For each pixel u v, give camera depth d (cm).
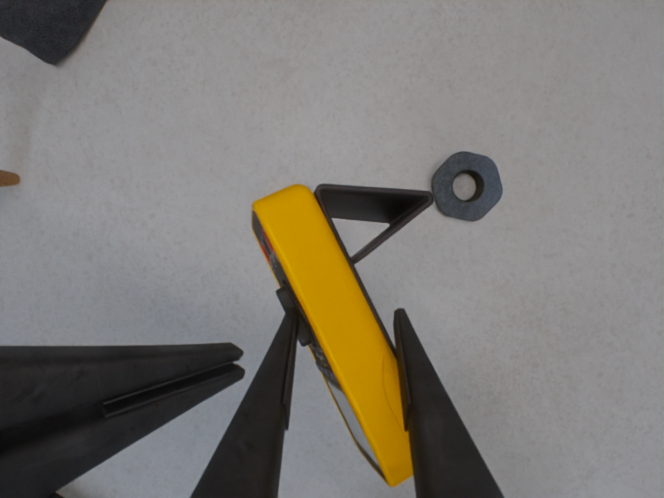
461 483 13.9
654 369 40.8
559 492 42.5
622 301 40.4
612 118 38.8
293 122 40.2
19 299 43.2
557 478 42.4
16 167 41.9
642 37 38.0
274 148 40.5
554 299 40.6
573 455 42.0
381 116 39.7
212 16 39.6
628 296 40.3
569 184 39.5
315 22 39.2
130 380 16.2
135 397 17.0
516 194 39.9
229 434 15.4
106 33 40.2
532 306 40.8
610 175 39.3
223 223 41.4
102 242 42.2
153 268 42.2
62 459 15.0
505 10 38.3
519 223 40.1
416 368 17.8
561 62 38.5
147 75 40.4
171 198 41.4
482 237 40.4
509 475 42.6
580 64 38.5
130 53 40.3
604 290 40.3
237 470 14.2
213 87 40.2
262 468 14.3
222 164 40.9
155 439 44.0
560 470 42.3
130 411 16.4
